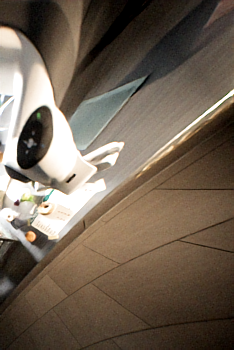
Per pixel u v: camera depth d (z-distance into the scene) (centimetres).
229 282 72.1
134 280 86.3
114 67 44.1
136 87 38.9
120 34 45.2
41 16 17.1
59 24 16.8
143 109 36.9
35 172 19.1
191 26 36.1
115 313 91.3
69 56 18.0
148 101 36.7
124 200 93.7
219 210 75.1
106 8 50.1
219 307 73.0
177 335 78.4
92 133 43.5
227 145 78.4
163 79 36.2
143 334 84.5
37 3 17.2
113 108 41.0
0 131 77.5
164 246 81.1
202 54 33.9
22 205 64.9
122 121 39.0
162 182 85.7
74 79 53.1
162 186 85.3
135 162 35.0
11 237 59.9
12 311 166.2
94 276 99.4
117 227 93.5
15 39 18.8
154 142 34.0
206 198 77.3
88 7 54.3
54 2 16.5
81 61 52.5
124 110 39.4
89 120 45.1
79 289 106.0
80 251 107.8
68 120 51.3
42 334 129.4
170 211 81.9
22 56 18.9
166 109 34.4
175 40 37.0
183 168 83.0
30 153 17.3
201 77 32.9
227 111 56.2
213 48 33.3
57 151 17.1
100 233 99.5
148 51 39.6
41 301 132.5
